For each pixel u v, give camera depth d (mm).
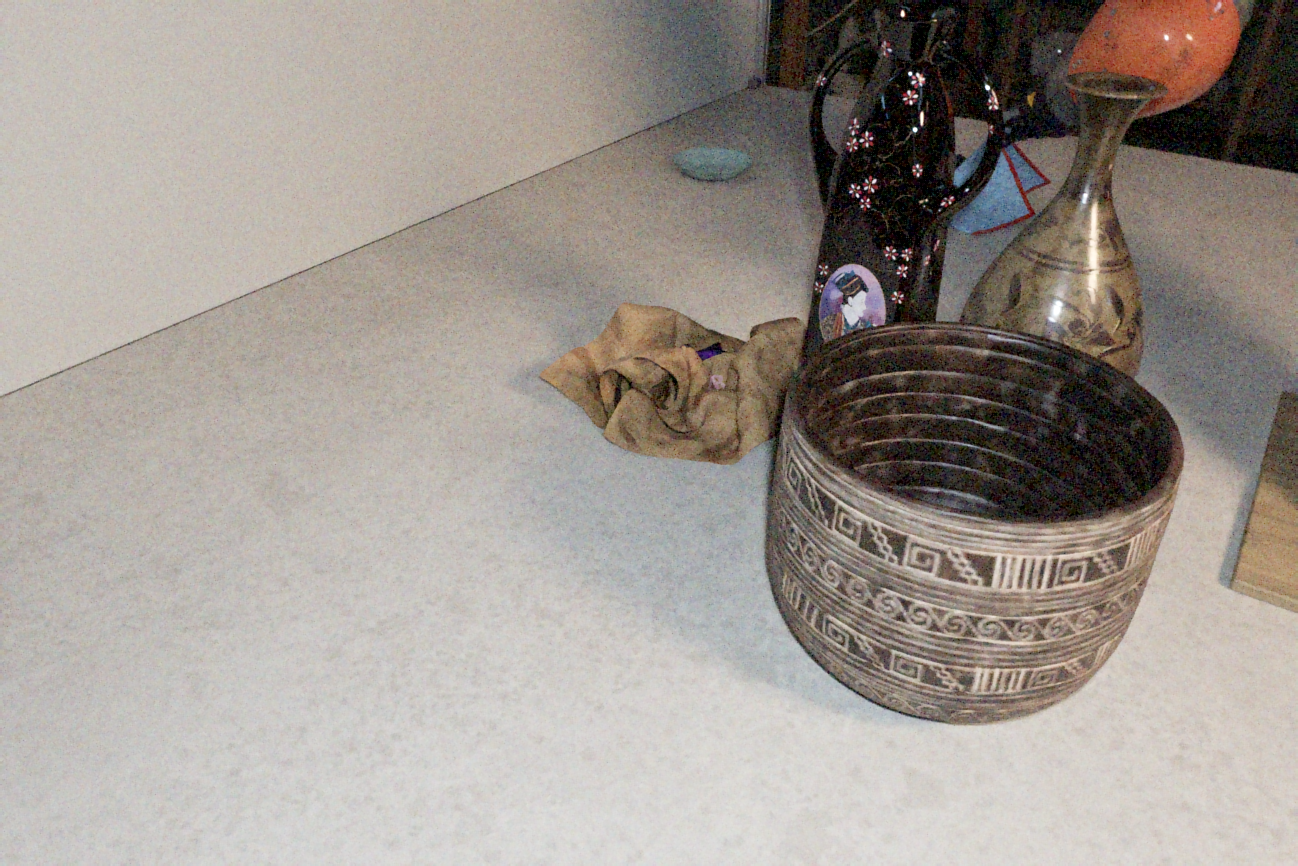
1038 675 503
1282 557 688
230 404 876
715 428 839
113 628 639
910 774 546
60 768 547
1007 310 771
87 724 573
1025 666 496
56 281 894
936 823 520
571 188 1361
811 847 508
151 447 817
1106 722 577
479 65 1248
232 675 606
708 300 1059
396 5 1111
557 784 540
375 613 652
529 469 792
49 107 842
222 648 625
